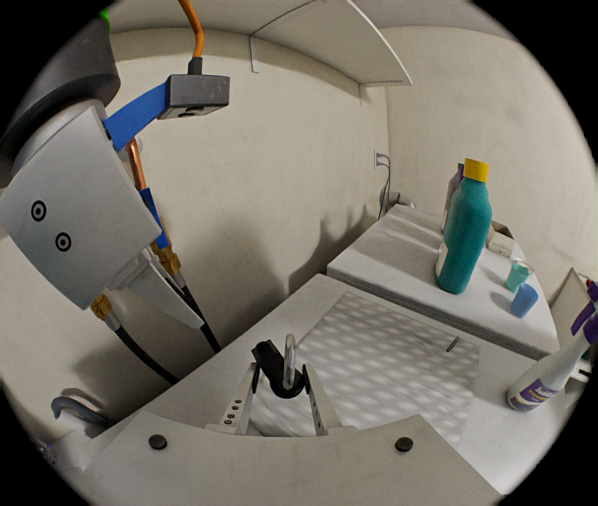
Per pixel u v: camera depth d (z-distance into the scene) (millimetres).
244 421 77
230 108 305
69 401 113
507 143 455
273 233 530
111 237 56
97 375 221
